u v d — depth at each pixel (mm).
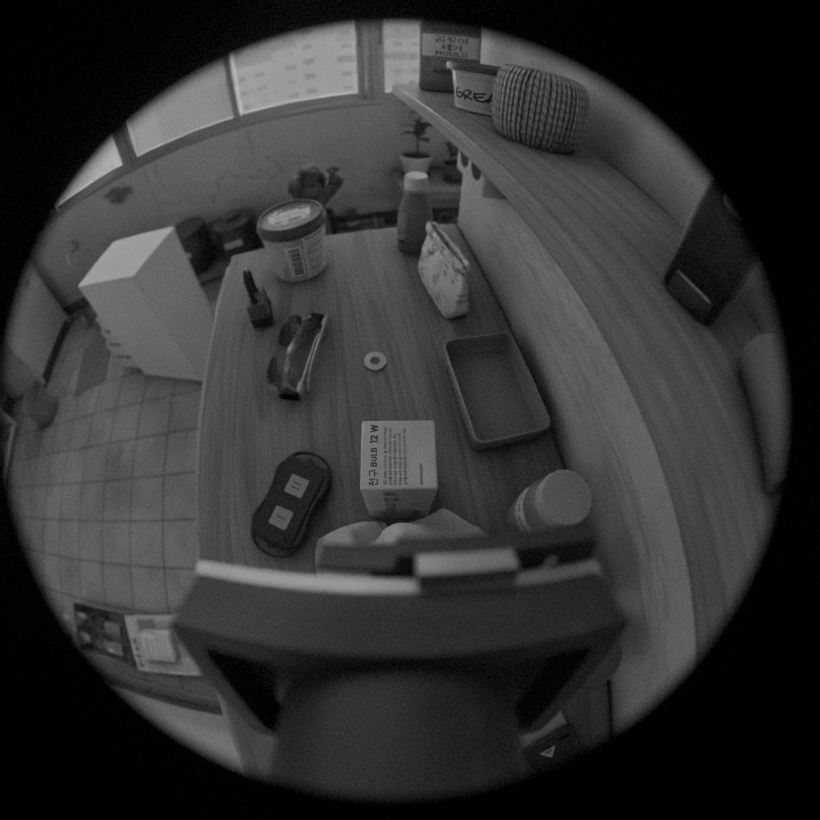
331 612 65
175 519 1196
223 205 1665
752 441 82
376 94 1251
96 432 1377
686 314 111
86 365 1592
